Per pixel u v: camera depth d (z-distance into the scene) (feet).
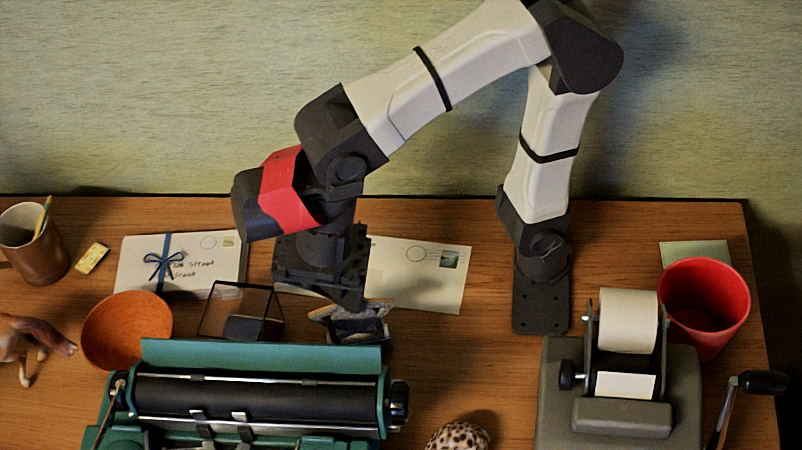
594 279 3.885
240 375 3.307
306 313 3.904
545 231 3.520
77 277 4.115
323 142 2.799
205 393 3.203
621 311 3.101
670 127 3.857
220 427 3.269
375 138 2.808
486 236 4.066
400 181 4.279
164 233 4.225
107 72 3.854
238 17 3.568
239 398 3.187
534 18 2.696
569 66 2.831
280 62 3.744
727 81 3.620
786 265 4.555
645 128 3.875
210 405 3.202
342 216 3.047
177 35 3.663
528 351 3.708
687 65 3.575
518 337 3.751
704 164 4.019
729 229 3.978
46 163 4.368
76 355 3.867
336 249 3.175
